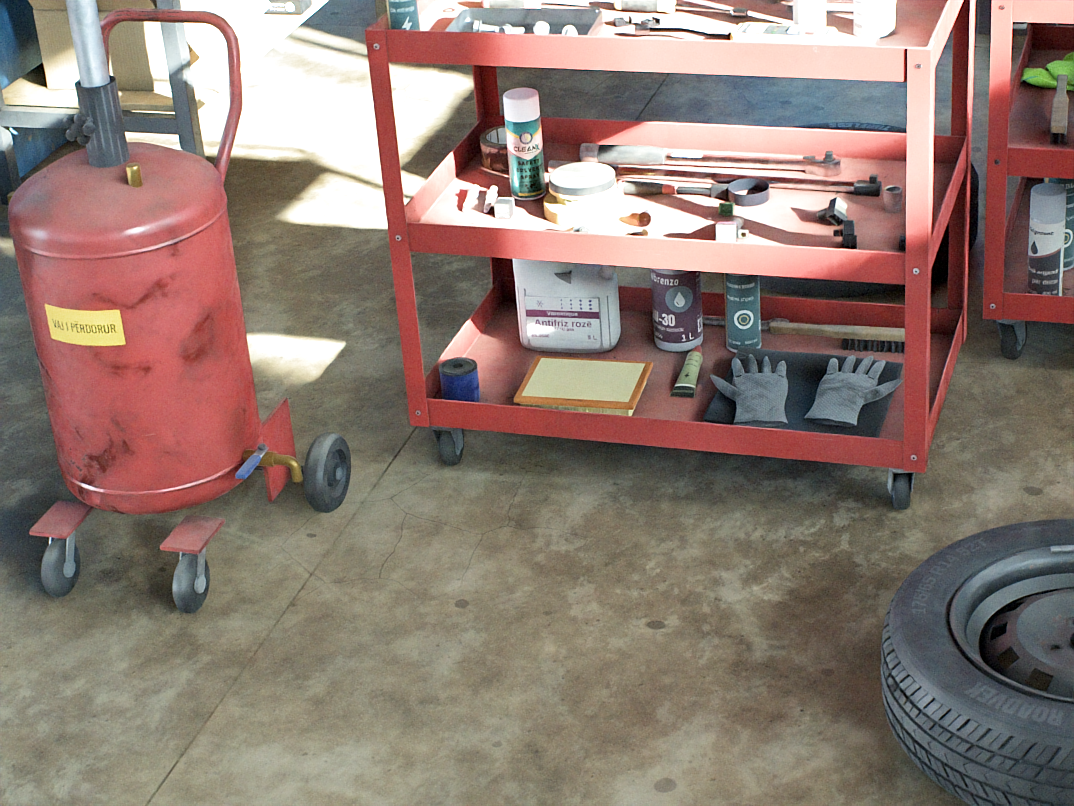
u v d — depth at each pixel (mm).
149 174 3330
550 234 3515
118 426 3411
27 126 4990
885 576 3461
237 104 3504
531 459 3873
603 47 3327
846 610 3385
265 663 3375
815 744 3096
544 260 3543
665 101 5393
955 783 2933
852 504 3660
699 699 3211
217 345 3426
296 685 3318
